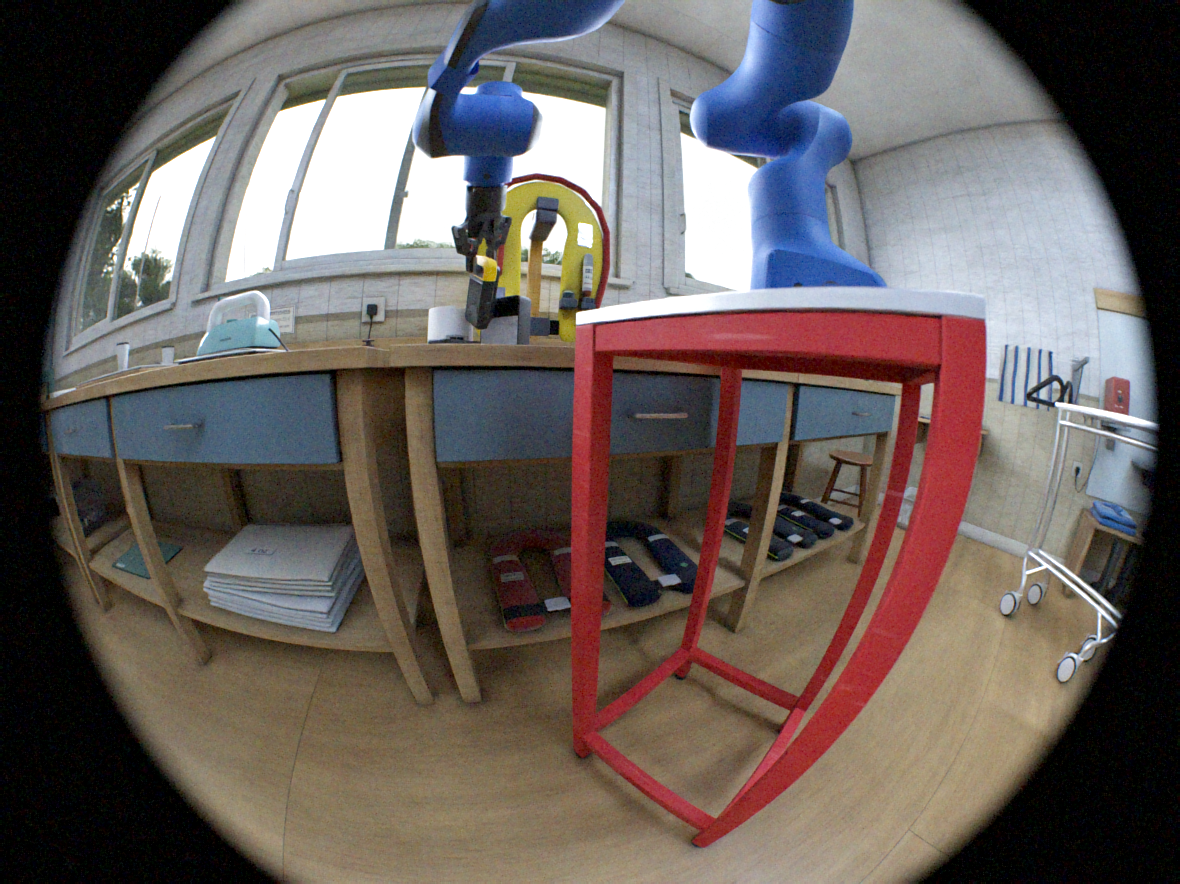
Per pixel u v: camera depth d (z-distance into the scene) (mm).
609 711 540
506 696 667
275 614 475
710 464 1491
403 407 812
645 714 632
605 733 574
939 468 128
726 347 240
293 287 773
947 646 539
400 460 1024
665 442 658
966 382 111
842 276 266
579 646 430
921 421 1438
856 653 169
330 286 832
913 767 219
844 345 173
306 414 415
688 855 228
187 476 641
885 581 1032
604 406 377
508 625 672
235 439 358
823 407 844
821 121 251
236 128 404
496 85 301
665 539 1113
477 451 533
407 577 830
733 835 255
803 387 793
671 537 1209
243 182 583
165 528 515
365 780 299
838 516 1216
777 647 822
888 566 1137
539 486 1219
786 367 526
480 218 484
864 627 804
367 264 899
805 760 167
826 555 1345
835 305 172
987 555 908
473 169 402
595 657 443
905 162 1226
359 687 561
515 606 725
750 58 193
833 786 293
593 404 365
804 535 1078
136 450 216
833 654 444
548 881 174
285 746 266
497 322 638
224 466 368
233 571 436
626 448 629
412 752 426
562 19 141
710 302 244
